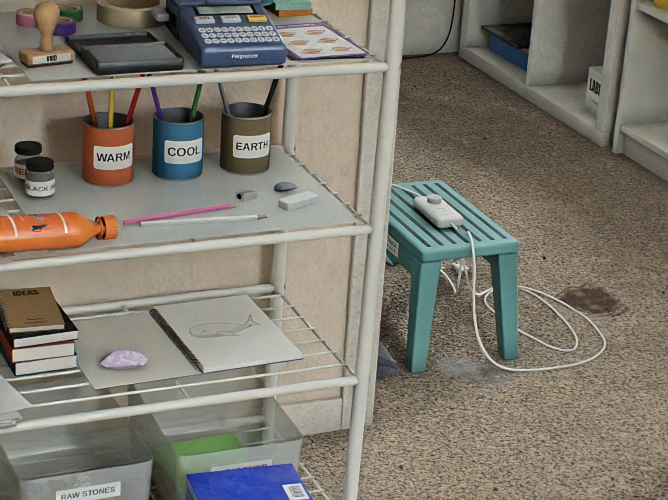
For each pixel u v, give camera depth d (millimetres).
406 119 4359
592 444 2860
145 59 2090
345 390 2821
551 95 4504
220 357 2395
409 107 4451
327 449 2789
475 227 3108
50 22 2066
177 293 2643
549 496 2696
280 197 2359
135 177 2394
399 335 3198
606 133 4250
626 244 3681
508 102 4543
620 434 2898
